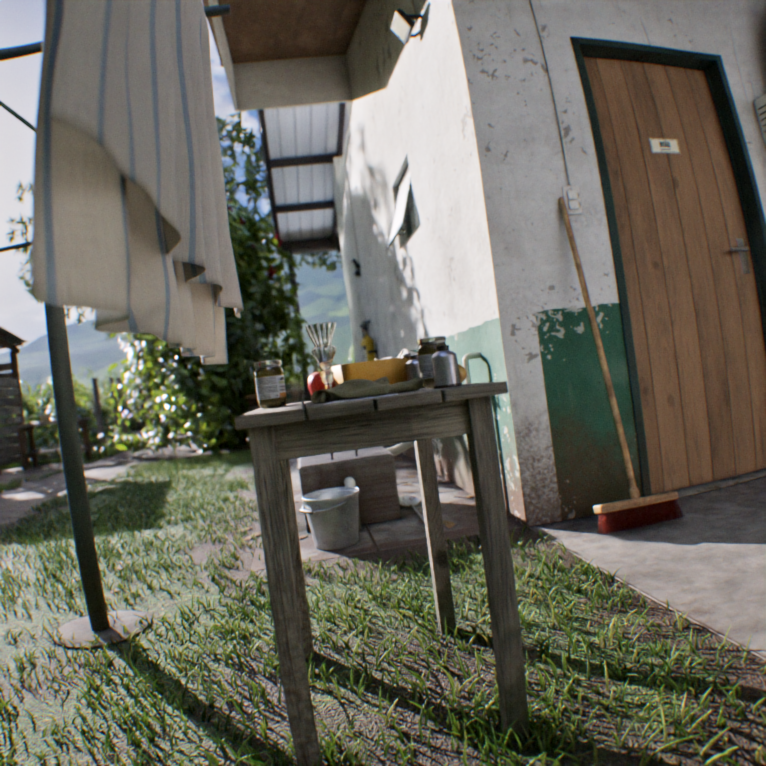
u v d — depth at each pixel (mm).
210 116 1520
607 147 2524
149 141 684
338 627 1592
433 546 1463
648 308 2532
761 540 1693
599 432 2382
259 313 8405
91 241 595
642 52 2461
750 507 2074
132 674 1409
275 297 8767
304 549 2427
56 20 555
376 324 5720
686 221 2563
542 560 1799
